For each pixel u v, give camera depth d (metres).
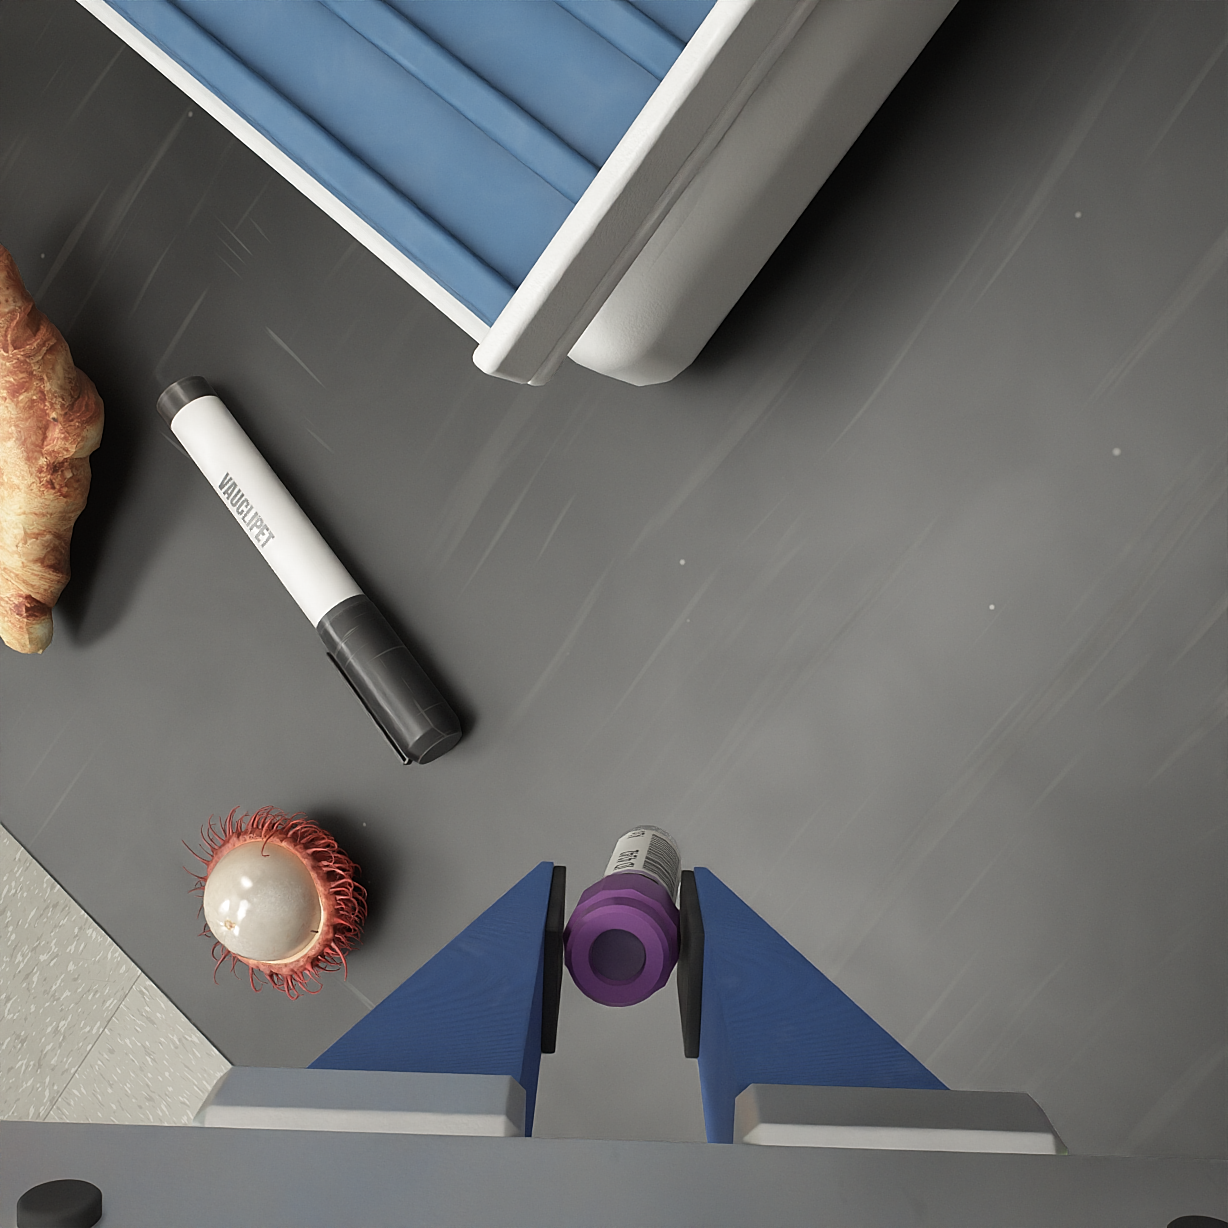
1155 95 0.381
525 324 0.304
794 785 0.417
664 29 0.302
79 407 0.470
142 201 0.494
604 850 0.437
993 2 0.395
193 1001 0.490
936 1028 0.403
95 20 0.500
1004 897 0.396
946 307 0.400
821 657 0.413
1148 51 0.382
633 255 0.318
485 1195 0.126
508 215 0.319
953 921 0.401
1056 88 0.390
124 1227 0.119
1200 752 0.379
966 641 0.399
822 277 0.412
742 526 0.421
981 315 0.397
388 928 0.463
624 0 0.304
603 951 0.225
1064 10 0.389
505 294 0.313
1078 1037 0.390
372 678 0.444
